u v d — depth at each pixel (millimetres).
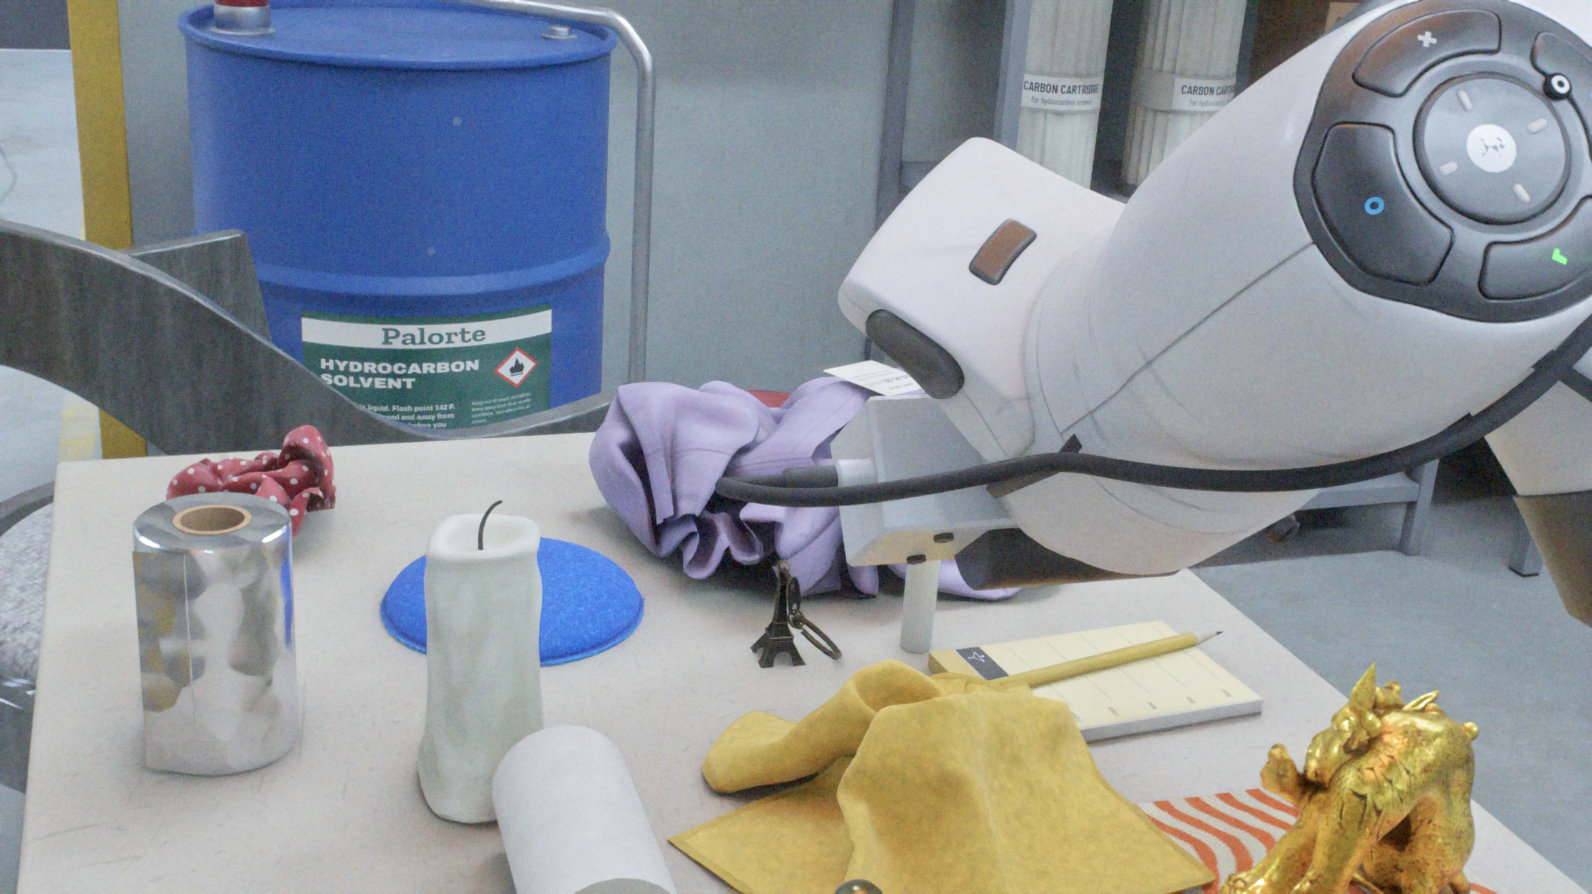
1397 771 652
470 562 679
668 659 853
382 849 692
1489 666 2852
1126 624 922
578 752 670
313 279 2317
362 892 666
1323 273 355
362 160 2260
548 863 615
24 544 1676
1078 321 446
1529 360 366
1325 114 356
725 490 503
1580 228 351
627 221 3031
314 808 716
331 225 2292
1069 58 2809
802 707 818
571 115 2389
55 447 3294
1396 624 2974
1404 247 349
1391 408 374
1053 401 454
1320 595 3061
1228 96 2936
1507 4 365
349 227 2291
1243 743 815
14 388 3562
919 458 523
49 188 5053
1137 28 3218
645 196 2177
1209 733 821
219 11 2374
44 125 5805
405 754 758
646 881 601
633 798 659
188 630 707
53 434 3352
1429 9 362
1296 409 383
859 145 3121
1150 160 2960
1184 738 816
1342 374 367
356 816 712
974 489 524
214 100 2314
